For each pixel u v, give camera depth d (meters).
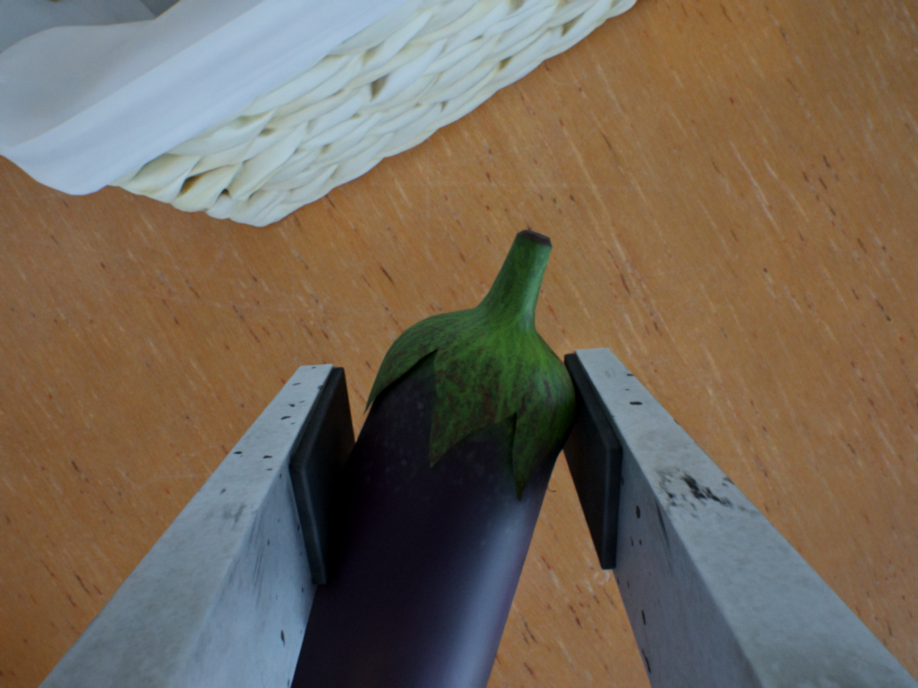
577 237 0.253
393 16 0.141
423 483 0.080
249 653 0.059
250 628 0.060
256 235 0.255
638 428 0.076
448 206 0.253
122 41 0.118
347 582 0.082
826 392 0.256
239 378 0.259
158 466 0.261
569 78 0.250
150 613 0.050
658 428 0.075
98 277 0.257
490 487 0.080
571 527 0.261
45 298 0.257
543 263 0.088
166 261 0.256
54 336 0.258
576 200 0.253
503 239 0.254
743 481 0.259
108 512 0.263
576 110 0.250
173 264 0.256
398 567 0.080
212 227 0.255
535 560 0.262
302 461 0.076
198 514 0.064
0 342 0.259
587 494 0.089
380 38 0.153
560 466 0.259
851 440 0.257
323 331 0.257
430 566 0.080
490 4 0.172
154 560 0.057
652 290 0.254
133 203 0.255
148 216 0.255
